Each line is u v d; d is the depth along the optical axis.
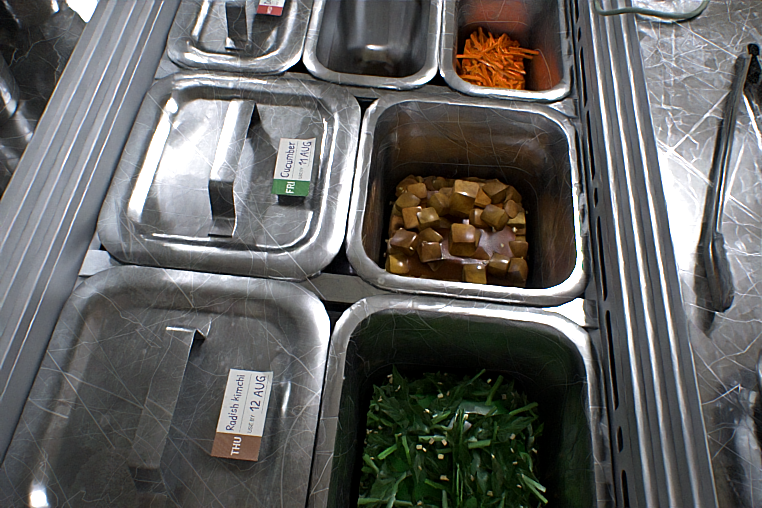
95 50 0.460
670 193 0.394
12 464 0.367
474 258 0.519
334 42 0.616
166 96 0.516
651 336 0.369
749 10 0.486
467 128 0.539
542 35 0.617
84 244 0.444
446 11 0.582
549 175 0.531
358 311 0.425
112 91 0.471
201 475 0.372
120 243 0.444
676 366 0.347
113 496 0.365
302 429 0.382
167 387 0.368
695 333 0.346
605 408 0.396
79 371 0.400
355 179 0.481
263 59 0.541
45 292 0.400
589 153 0.495
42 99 0.418
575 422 0.409
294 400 0.391
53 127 0.419
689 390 0.337
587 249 0.455
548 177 0.533
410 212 0.528
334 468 0.375
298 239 0.457
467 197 0.512
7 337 0.370
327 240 0.451
